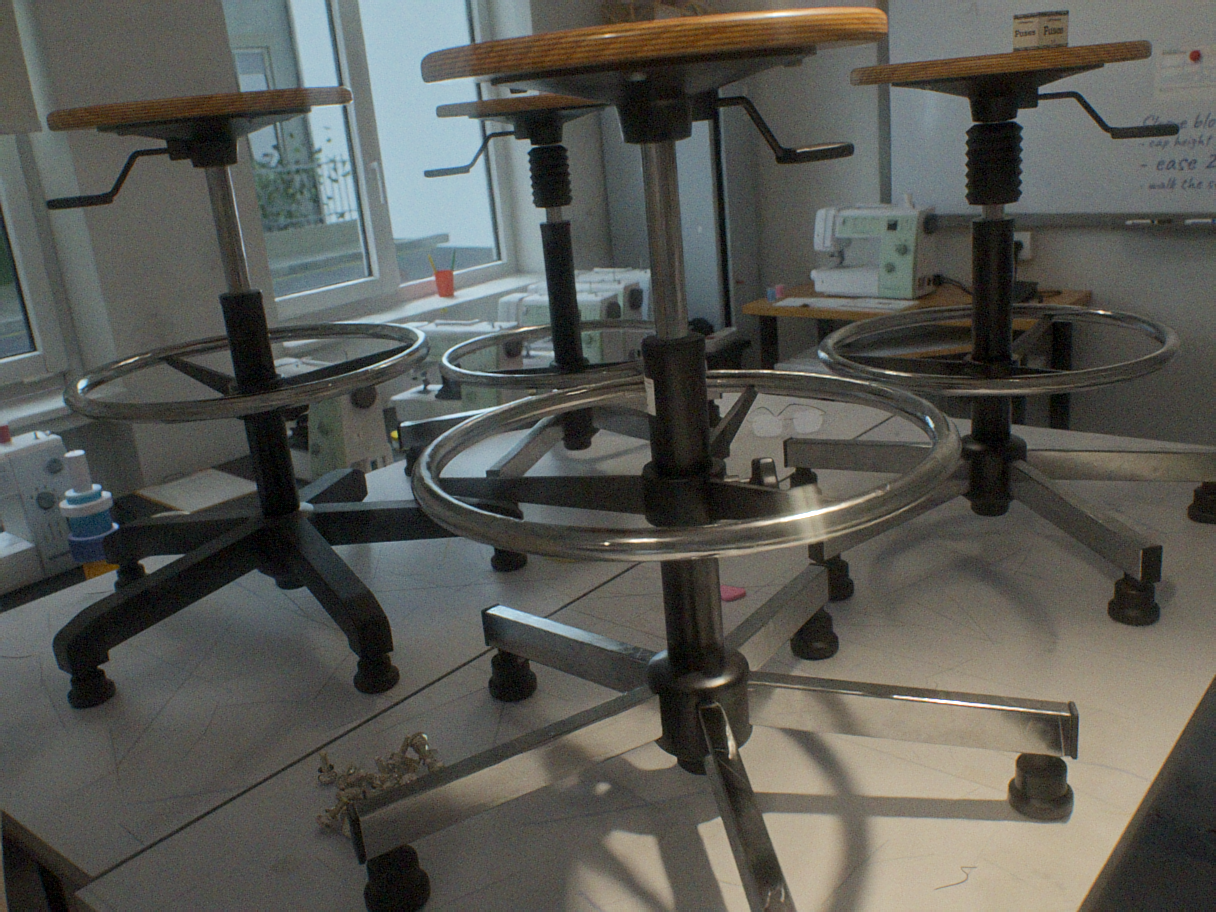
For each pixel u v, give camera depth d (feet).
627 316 12.174
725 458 5.886
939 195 12.332
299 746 3.864
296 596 5.100
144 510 9.236
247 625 4.849
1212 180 10.612
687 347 2.922
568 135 13.528
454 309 12.349
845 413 7.065
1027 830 3.098
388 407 11.940
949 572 4.717
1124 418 11.867
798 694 3.208
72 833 3.496
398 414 10.966
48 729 4.137
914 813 3.214
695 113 2.847
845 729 3.213
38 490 7.835
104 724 4.135
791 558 5.003
